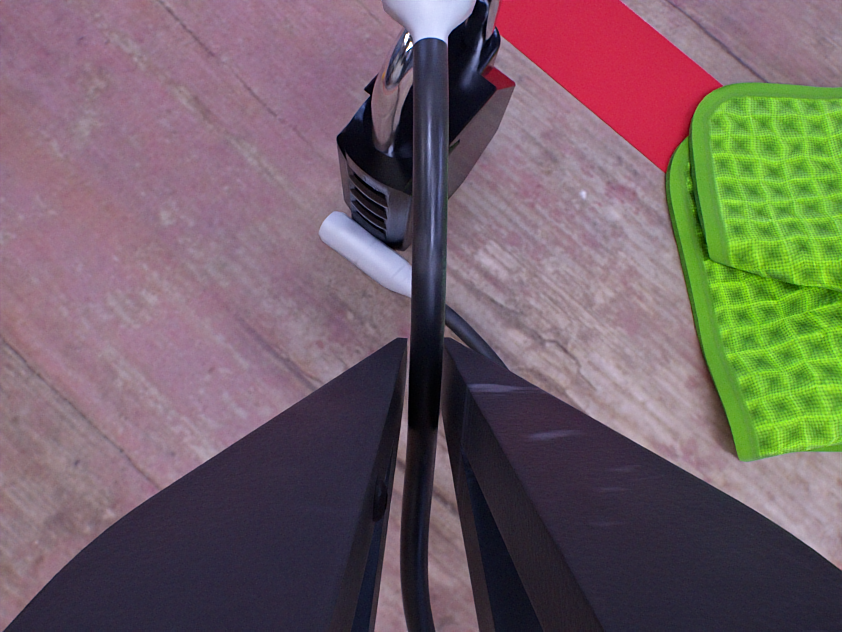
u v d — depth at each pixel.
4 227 0.199
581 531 0.056
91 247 0.199
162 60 0.210
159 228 0.201
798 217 0.198
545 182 0.211
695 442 0.201
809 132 0.211
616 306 0.206
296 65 0.212
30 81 0.206
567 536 0.055
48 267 0.197
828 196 0.201
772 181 0.206
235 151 0.207
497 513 0.073
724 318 0.204
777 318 0.200
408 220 0.174
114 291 0.197
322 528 0.055
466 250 0.206
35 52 0.208
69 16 0.211
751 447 0.189
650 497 0.060
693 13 0.224
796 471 0.201
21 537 0.185
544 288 0.206
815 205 0.200
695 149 0.209
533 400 0.082
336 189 0.207
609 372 0.203
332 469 0.065
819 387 0.187
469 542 0.090
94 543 0.051
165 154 0.205
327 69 0.213
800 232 0.195
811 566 0.051
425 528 0.112
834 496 0.201
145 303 0.197
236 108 0.209
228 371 0.196
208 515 0.056
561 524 0.057
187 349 0.196
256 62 0.212
